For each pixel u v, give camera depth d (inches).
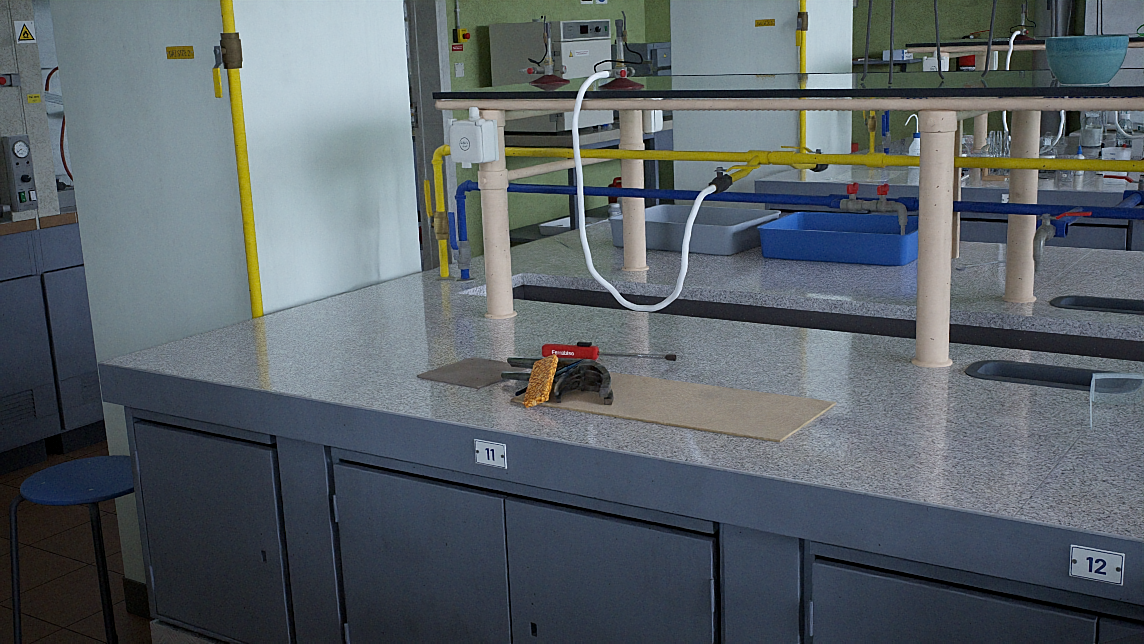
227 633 98.85
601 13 350.65
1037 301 105.84
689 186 223.97
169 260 119.63
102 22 117.61
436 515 83.79
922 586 65.79
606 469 74.09
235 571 96.66
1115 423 74.37
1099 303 105.35
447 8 296.21
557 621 79.98
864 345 94.16
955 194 97.38
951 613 65.21
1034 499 63.44
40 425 181.82
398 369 92.93
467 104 105.38
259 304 113.69
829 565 68.60
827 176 193.15
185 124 114.39
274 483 92.21
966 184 177.96
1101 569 59.41
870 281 116.47
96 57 119.14
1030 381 82.97
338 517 89.03
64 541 155.49
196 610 100.41
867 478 67.25
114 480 114.64
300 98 117.34
